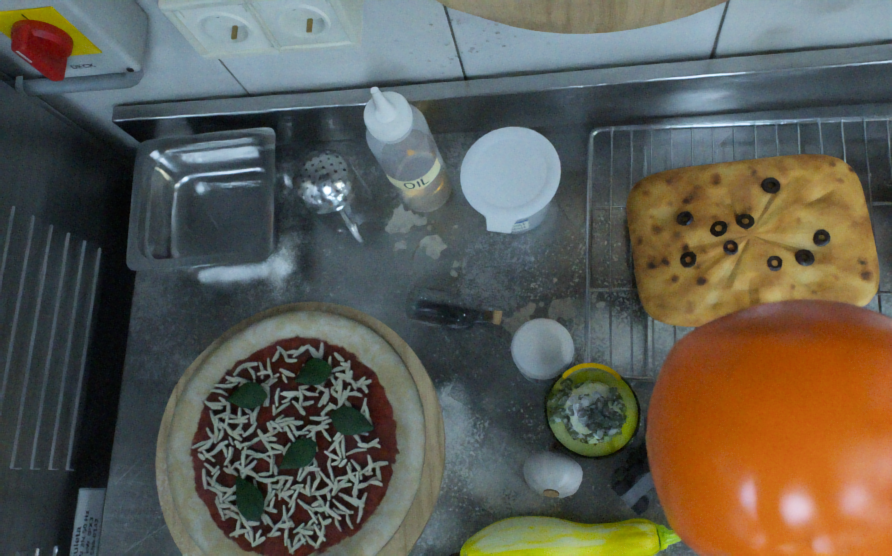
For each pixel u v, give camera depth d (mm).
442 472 775
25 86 824
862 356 280
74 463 845
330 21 648
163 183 912
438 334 822
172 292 903
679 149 821
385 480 778
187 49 785
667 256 737
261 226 898
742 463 273
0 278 746
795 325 290
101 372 901
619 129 811
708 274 725
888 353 284
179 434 830
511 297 816
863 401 270
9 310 759
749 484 271
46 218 815
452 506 773
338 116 848
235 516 794
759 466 270
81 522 859
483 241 839
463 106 816
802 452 265
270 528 790
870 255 703
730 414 279
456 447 787
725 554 286
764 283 713
